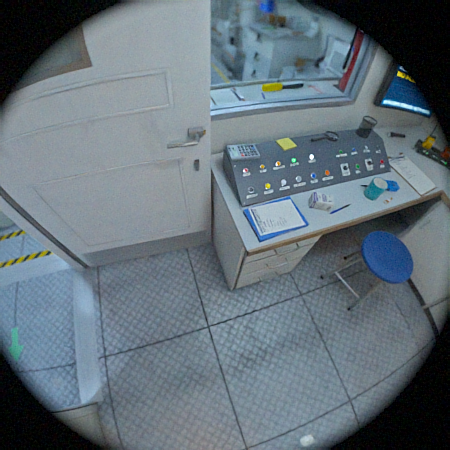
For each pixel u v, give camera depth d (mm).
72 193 970
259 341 1362
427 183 1118
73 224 1150
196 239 1621
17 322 1357
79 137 757
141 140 841
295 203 1014
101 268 1610
